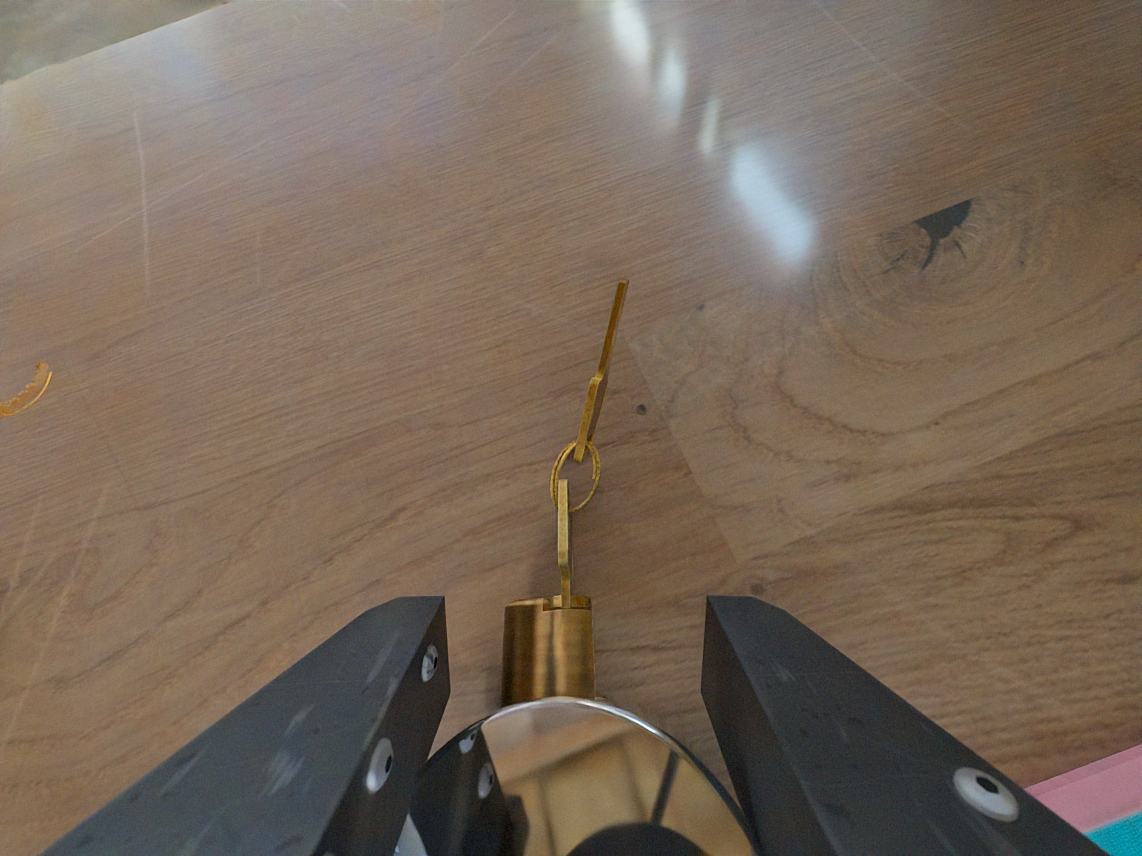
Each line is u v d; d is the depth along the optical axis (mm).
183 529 140
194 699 119
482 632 117
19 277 198
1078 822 87
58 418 164
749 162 170
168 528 140
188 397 160
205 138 223
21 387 172
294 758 58
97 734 119
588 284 157
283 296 173
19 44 1965
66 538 144
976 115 165
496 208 177
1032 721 96
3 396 171
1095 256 137
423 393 148
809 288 145
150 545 139
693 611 113
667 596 115
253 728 62
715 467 126
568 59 210
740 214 161
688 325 145
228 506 141
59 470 155
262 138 216
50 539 144
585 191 175
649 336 146
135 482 149
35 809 114
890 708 66
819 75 184
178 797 53
